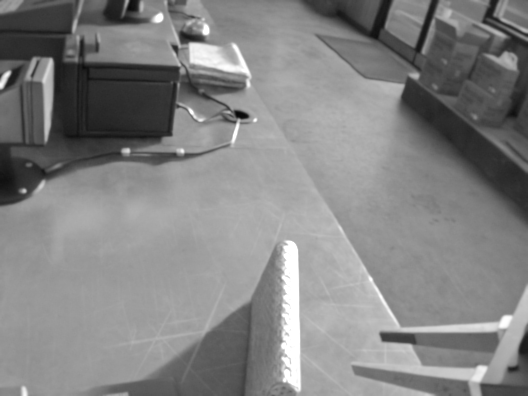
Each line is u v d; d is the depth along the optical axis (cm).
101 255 55.2
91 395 34.1
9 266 50.3
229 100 101.1
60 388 39.9
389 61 553.8
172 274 55.2
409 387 30.9
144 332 47.4
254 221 67.1
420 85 418.1
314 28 617.5
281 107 363.7
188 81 104.4
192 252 59.1
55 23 83.5
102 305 49.0
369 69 504.1
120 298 50.4
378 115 393.9
